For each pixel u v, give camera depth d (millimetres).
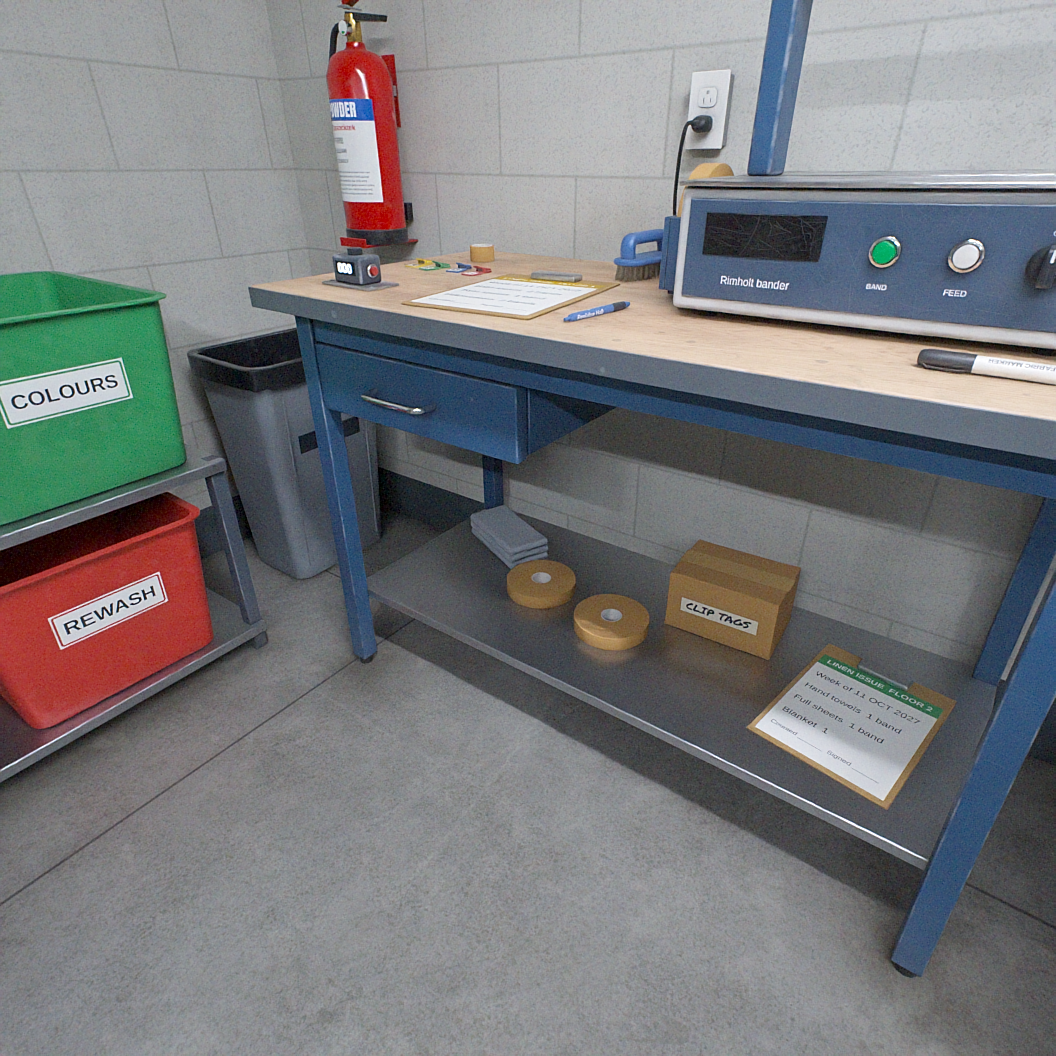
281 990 997
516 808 1259
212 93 1705
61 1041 950
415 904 1103
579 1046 933
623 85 1314
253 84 1777
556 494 1835
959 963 1030
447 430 1122
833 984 1002
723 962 1026
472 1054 926
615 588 1535
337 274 1181
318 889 1127
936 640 1387
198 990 1000
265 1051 933
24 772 1348
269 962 1030
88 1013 978
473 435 1091
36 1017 976
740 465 1483
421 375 1106
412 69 1574
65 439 1206
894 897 1116
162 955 1043
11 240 1470
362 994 990
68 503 1248
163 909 1104
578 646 1355
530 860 1168
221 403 1737
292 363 1645
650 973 1012
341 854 1181
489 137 1526
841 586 1459
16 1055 939
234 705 1498
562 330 895
